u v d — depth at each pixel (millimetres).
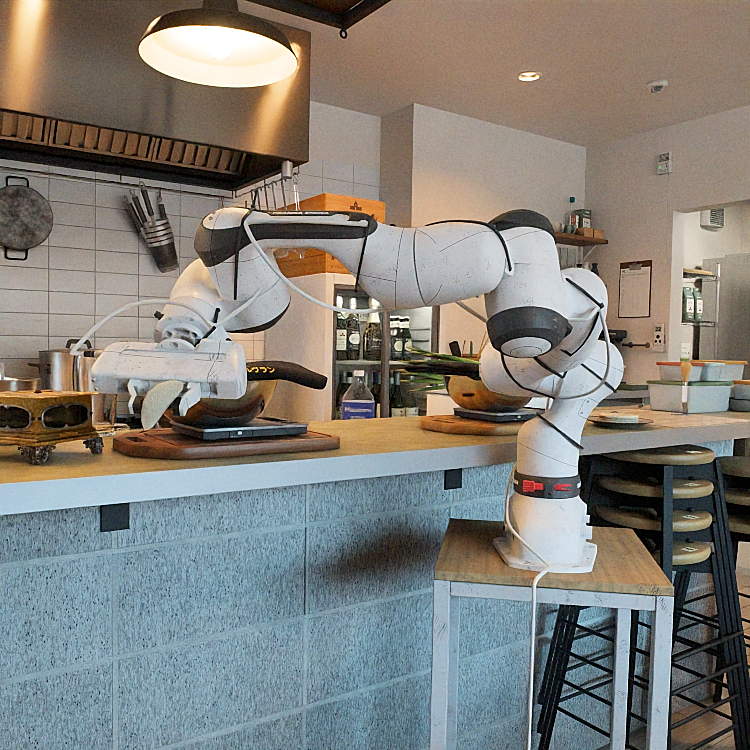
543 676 1926
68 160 3195
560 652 1906
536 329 963
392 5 2788
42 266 3196
